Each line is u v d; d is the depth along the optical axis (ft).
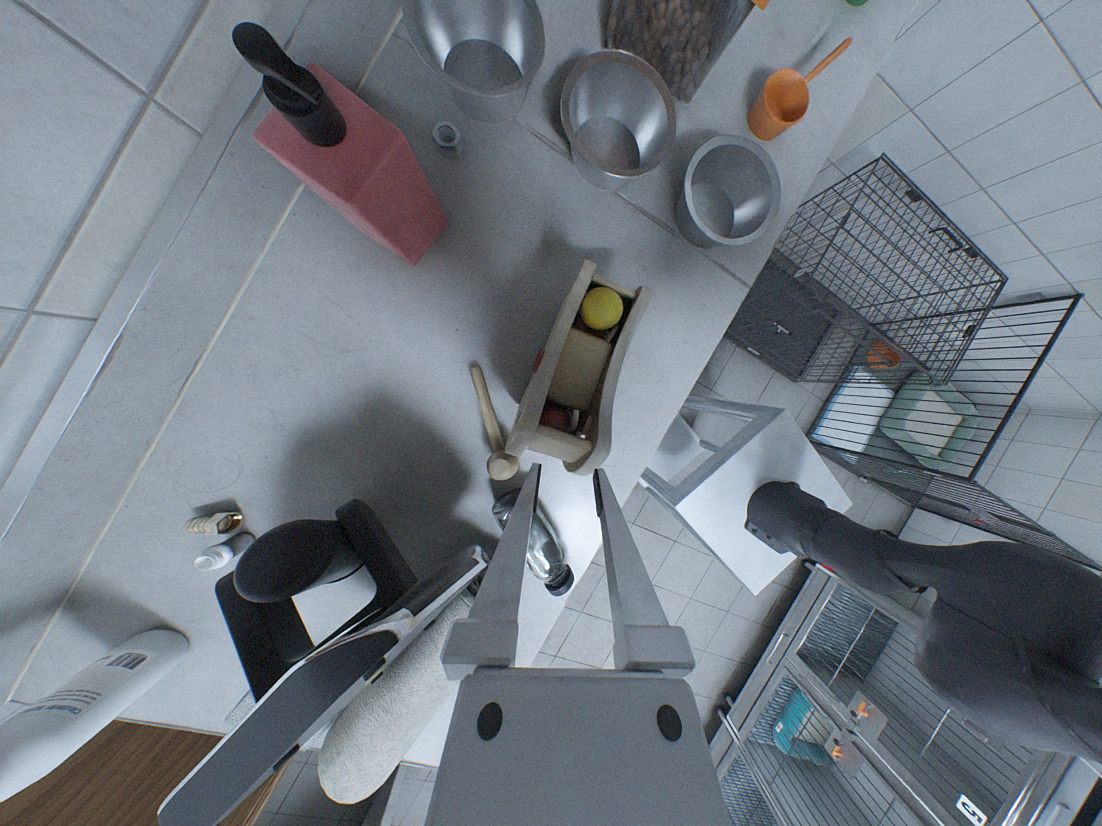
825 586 4.921
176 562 1.039
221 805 0.512
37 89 0.529
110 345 0.755
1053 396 4.750
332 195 0.678
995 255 3.259
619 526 0.444
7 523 0.757
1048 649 0.973
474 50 1.023
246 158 0.807
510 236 1.124
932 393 5.351
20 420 0.723
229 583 0.746
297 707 0.500
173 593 1.049
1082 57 1.939
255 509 1.068
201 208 0.776
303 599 1.136
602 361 0.933
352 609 1.177
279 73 0.480
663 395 1.329
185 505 1.024
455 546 1.227
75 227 0.645
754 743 4.891
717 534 2.127
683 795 0.189
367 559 0.839
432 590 0.689
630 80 1.013
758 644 5.547
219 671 1.109
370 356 1.080
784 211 1.336
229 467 1.036
